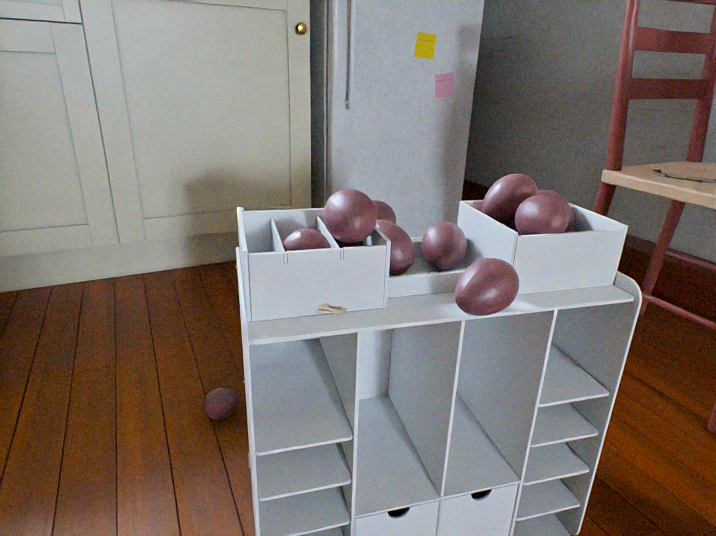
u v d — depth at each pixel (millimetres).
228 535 704
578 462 674
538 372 578
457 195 1829
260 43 1419
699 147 1189
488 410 702
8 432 885
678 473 843
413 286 549
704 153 1323
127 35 1271
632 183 1009
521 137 1913
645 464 859
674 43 1094
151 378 1044
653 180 974
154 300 1385
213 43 1365
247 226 588
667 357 1189
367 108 1545
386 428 714
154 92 1342
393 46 1512
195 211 1503
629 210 1541
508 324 634
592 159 1637
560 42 1692
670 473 842
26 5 1158
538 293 569
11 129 1233
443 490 599
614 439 915
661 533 732
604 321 619
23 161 1266
